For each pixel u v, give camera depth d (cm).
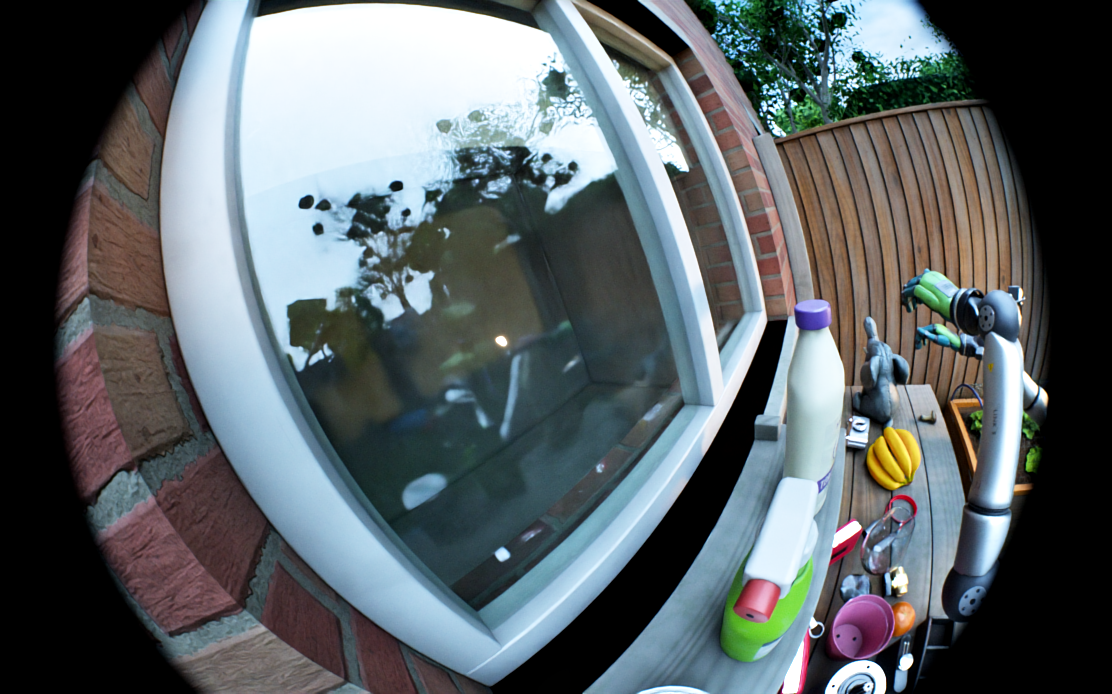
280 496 11.3
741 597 6.9
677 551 30.3
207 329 9.1
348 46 19.2
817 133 68.7
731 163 71.3
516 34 36.6
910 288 22.1
